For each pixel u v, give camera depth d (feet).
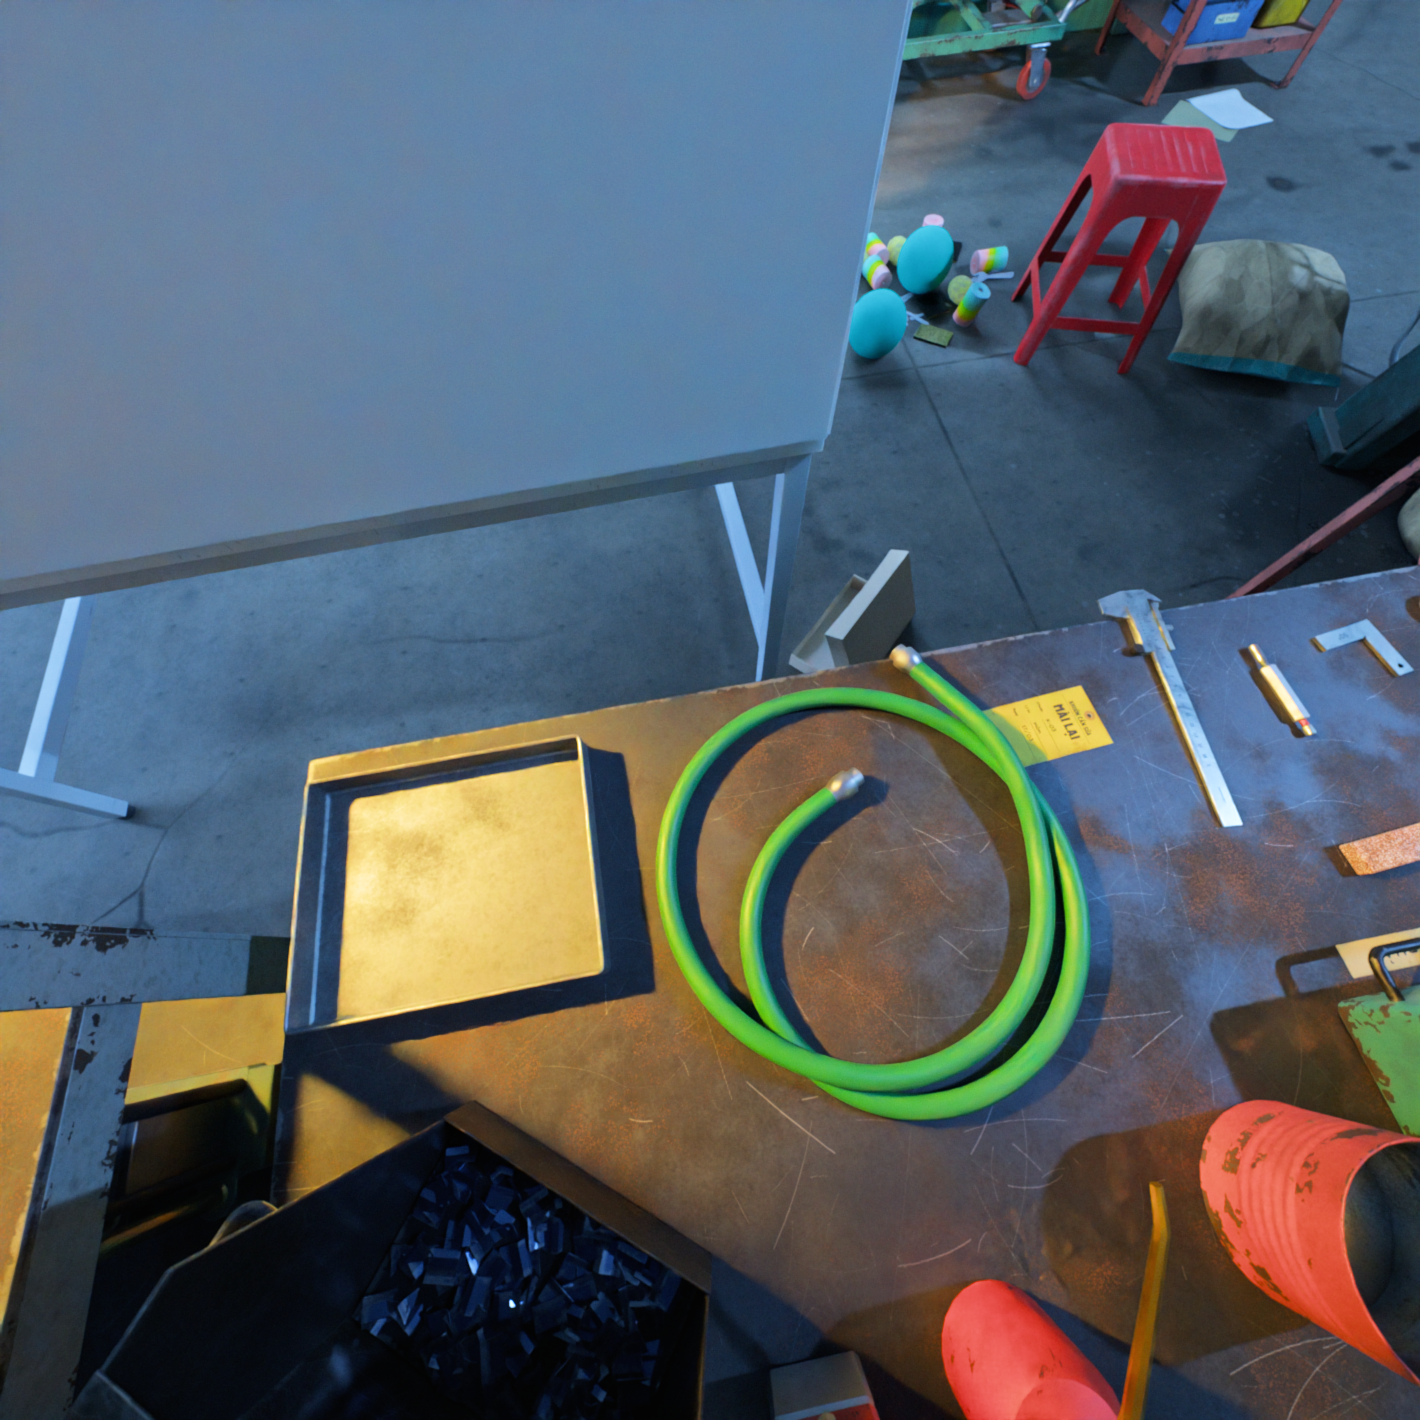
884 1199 1.301
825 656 4.810
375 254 1.513
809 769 1.693
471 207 1.464
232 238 1.426
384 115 1.288
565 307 1.720
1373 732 1.691
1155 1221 0.741
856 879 1.570
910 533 5.278
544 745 1.663
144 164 1.283
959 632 4.869
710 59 1.311
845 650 4.139
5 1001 1.073
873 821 1.629
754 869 1.543
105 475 1.903
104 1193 1.192
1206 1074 1.377
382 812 1.663
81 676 4.929
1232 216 6.965
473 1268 1.229
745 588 4.273
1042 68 7.799
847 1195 1.306
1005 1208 1.290
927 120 7.974
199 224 1.391
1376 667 1.770
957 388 5.974
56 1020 1.185
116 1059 1.261
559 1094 1.396
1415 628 1.818
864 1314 1.227
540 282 1.647
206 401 1.758
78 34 1.110
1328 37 8.564
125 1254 2.091
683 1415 0.900
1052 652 1.819
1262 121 7.741
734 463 2.411
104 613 5.172
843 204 1.622
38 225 1.337
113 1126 1.231
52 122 1.202
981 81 8.339
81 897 4.215
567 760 1.709
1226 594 4.943
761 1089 1.389
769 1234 1.283
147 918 4.146
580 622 5.005
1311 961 1.464
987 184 7.353
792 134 1.460
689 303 1.780
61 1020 1.185
